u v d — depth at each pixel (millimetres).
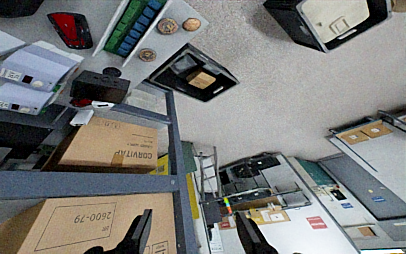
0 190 309
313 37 949
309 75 1664
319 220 2866
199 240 2001
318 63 1534
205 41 1154
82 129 612
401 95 2405
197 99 1225
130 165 614
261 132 2755
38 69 310
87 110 651
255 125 2479
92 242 345
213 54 1259
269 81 1644
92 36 367
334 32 963
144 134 788
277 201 3392
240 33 1145
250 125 2451
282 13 951
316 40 948
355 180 5246
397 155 2703
